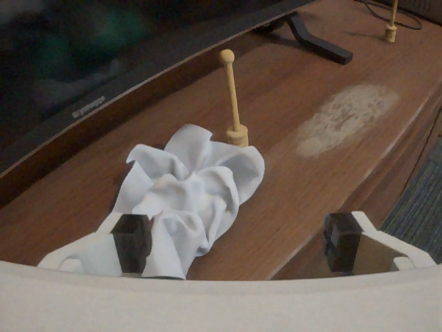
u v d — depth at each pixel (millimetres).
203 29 317
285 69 398
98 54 254
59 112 257
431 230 771
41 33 206
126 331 50
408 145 320
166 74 429
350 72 379
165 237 191
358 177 265
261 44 456
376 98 337
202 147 278
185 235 206
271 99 356
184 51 318
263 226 246
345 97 343
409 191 873
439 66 375
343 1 572
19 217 284
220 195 249
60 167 327
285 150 298
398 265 75
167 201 241
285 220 247
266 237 239
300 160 287
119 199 256
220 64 427
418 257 76
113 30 250
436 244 738
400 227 799
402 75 365
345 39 445
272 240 236
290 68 398
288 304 56
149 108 377
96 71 262
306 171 278
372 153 281
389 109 321
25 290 57
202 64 434
